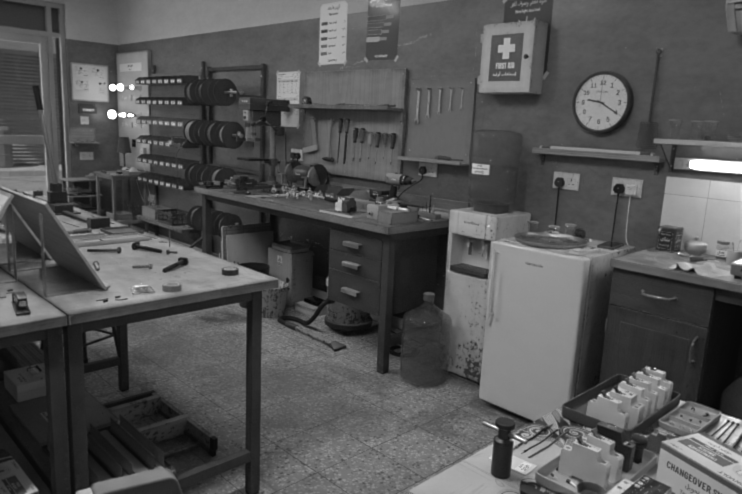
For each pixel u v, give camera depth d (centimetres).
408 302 357.7
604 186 309.3
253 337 216.2
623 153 294.9
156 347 368.8
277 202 398.6
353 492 233.7
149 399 278.8
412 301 360.0
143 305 182.5
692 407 140.1
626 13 292.9
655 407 137.1
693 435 111.1
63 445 176.2
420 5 381.4
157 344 373.7
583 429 129.7
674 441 108.6
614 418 127.0
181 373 333.5
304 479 240.6
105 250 243.1
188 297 192.4
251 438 223.5
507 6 338.0
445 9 368.2
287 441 268.4
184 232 586.1
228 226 469.1
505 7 338.9
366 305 348.5
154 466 208.6
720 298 233.9
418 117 389.9
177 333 394.0
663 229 279.6
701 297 237.0
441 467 253.7
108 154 712.7
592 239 309.7
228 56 540.2
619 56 297.4
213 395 309.1
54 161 677.2
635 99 294.0
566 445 111.7
